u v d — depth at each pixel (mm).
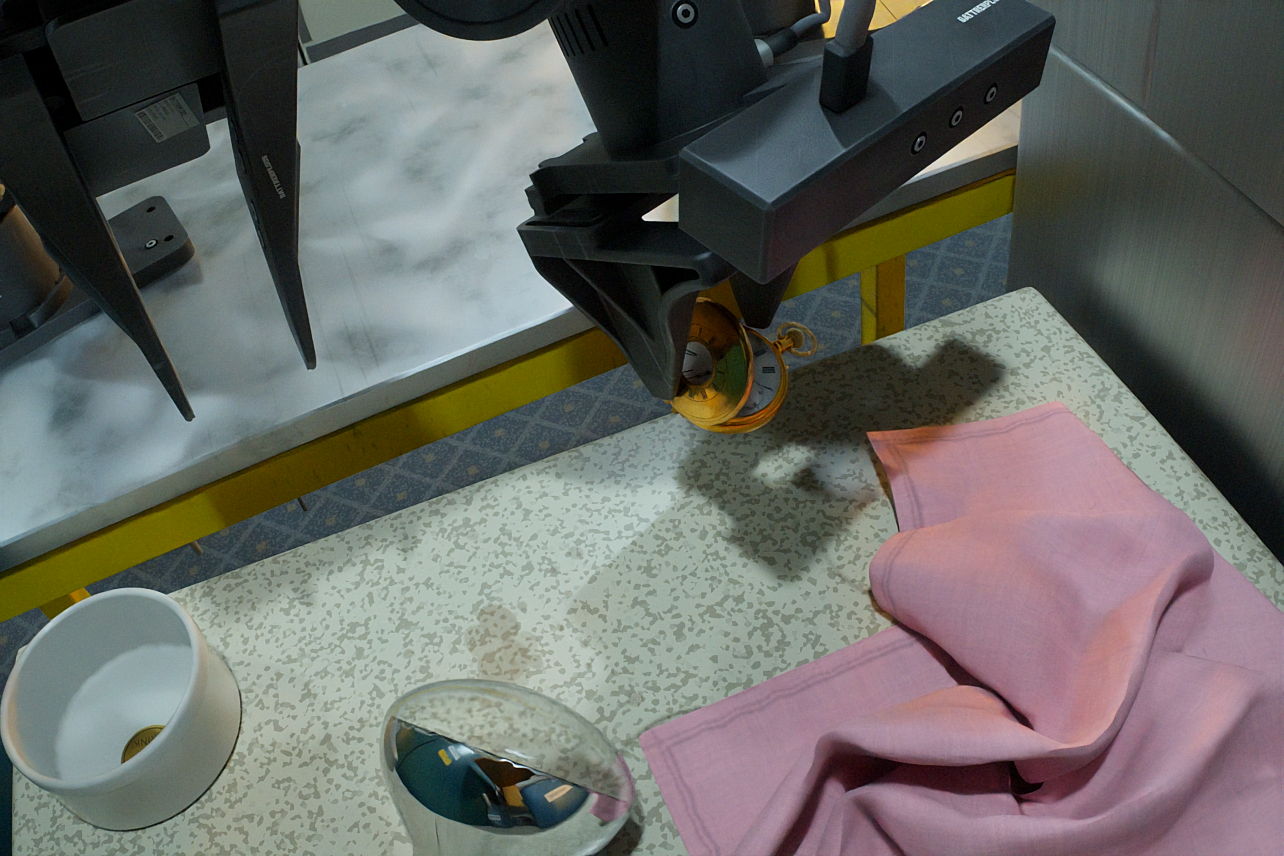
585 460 460
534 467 462
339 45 2163
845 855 308
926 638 374
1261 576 366
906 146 270
